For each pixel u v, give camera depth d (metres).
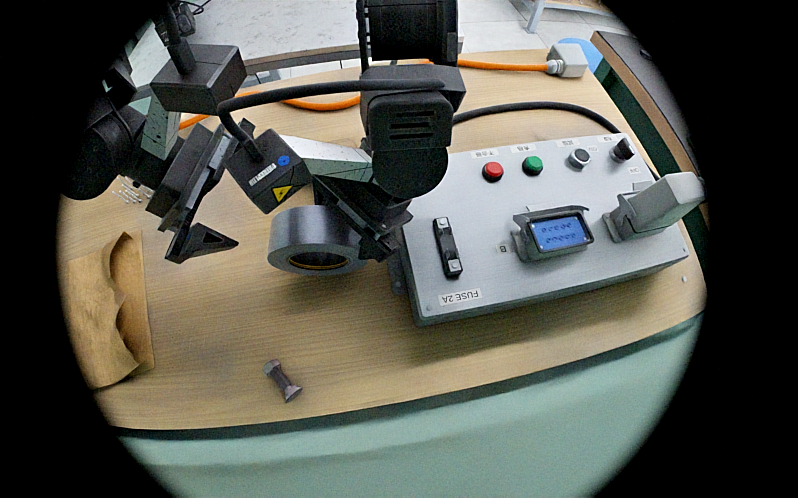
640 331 0.376
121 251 0.450
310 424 0.423
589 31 1.918
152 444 0.340
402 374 0.373
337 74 0.591
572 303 0.397
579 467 0.129
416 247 0.348
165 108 0.158
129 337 0.393
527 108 0.536
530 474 0.140
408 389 0.366
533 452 0.169
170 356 0.388
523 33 1.878
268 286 0.424
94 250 0.459
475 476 0.156
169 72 0.145
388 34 0.199
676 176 0.262
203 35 0.658
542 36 1.867
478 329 0.390
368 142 0.280
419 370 0.374
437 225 0.344
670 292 0.394
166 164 0.229
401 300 0.409
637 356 0.367
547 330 0.385
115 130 0.174
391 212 0.287
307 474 0.206
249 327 0.402
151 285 0.430
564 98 0.549
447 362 0.376
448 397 0.453
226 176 0.503
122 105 0.195
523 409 0.279
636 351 0.408
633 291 0.399
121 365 0.362
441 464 0.186
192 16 0.670
